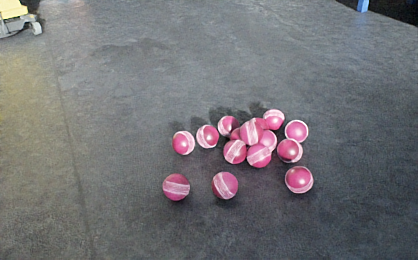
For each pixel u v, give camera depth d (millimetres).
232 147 1080
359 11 2409
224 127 1195
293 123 1177
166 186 958
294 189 981
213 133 1155
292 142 1090
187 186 969
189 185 980
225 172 984
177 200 979
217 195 971
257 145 1080
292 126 1172
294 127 1167
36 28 2095
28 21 2100
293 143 1087
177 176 968
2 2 2000
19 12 2056
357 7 2416
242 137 1089
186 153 1141
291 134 1171
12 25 2052
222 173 978
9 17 2028
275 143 1136
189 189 980
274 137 1135
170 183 955
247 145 1143
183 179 967
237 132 1145
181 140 1119
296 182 971
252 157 1068
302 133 1165
